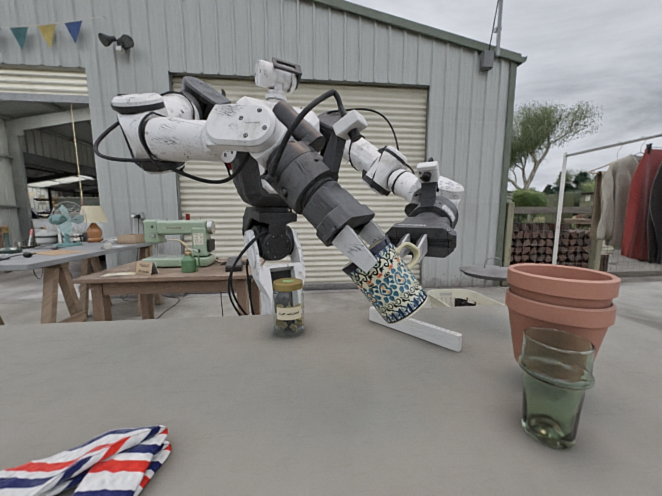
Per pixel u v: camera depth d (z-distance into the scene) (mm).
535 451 315
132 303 3111
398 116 3494
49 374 470
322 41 3184
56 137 6622
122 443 284
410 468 294
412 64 3327
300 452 314
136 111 443
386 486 275
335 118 889
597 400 401
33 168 10034
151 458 284
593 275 408
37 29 2854
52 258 1734
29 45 2881
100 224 4343
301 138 401
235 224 3445
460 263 3729
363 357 523
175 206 3240
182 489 272
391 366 492
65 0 2863
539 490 270
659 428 348
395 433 341
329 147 362
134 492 259
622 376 460
